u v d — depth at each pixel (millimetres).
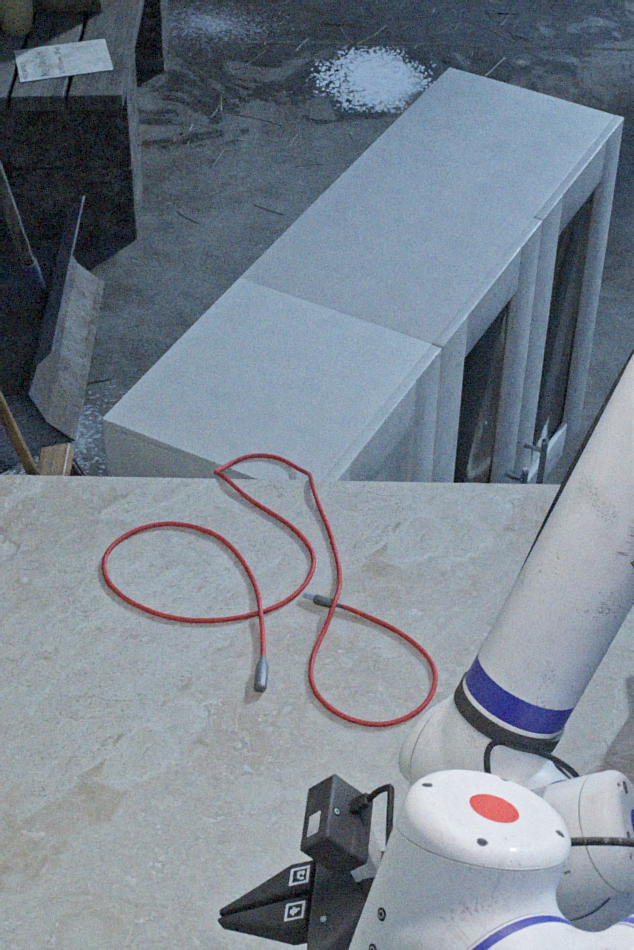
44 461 3299
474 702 1460
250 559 2147
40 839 1834
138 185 4027
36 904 1772
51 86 3687
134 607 2087
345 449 2359
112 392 3616
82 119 3793
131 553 2154
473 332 2633
